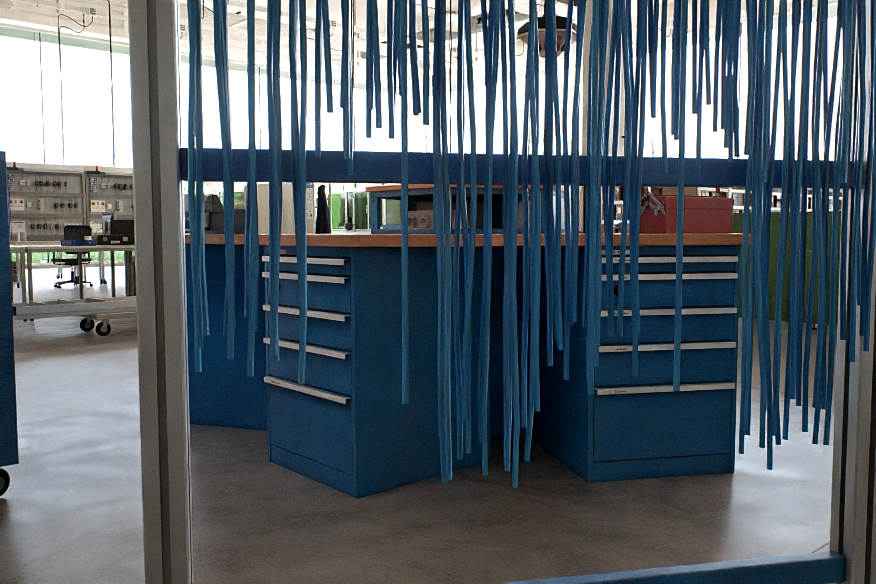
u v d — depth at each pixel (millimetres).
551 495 2649
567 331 780
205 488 2728
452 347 2878
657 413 2815
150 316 713
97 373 4964
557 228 749
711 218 3525
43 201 13504
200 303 685
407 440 2756
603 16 751
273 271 701
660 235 2725
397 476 2734
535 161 740
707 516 2451
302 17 689
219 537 2289
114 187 14338
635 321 780
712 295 2828
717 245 2819
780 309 810
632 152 773
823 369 837
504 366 759
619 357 2769
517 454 758
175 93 705
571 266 763
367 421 2633
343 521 2414
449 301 736
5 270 2540
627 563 2105
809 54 815
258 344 3503
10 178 13187
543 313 3196
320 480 2783
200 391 3615
